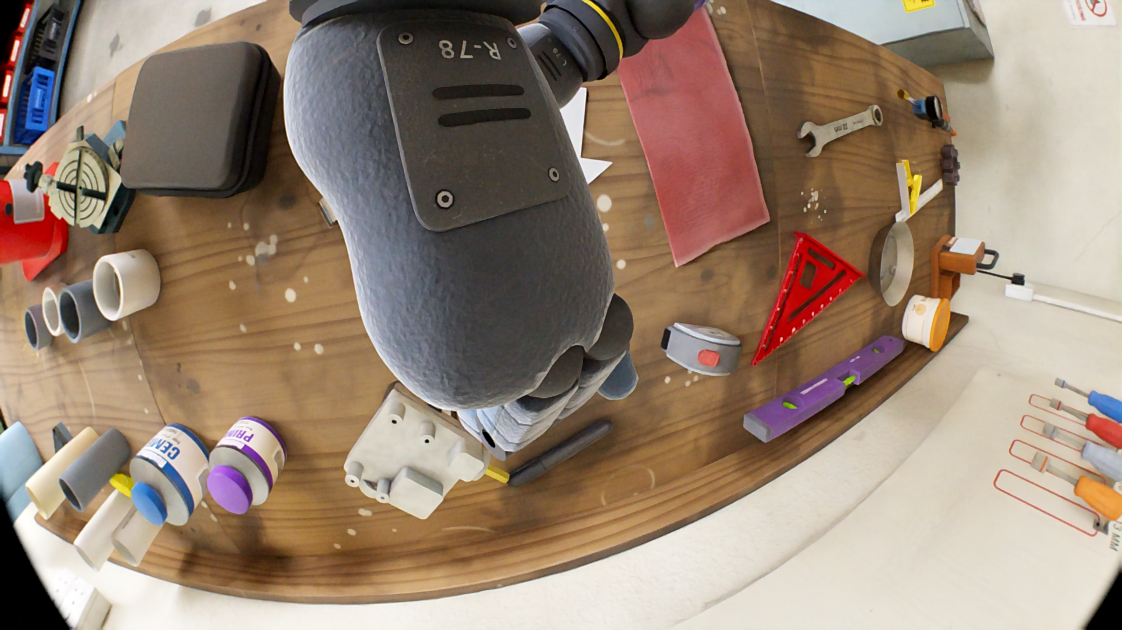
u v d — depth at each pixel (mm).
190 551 244
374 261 58
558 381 80
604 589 321
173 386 247
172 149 171
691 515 392
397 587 300
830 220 484
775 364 486
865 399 518
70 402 162
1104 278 387
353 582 295
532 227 72
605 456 419
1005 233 865
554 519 414
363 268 59
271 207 274
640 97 364
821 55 443
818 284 476
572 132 350
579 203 83
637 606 293
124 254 185
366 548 344
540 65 212
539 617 289
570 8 204
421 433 271
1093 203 413
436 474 298
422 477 290
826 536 288
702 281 422
